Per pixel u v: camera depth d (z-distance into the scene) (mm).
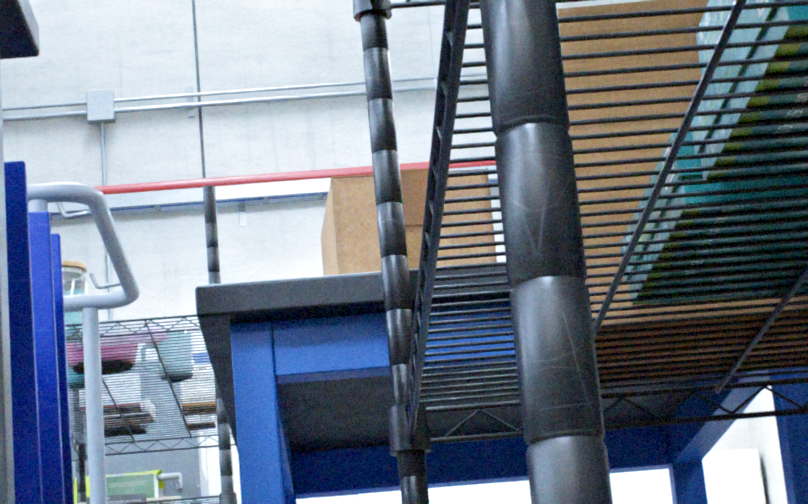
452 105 1011
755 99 1139
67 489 2026
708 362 1769
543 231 644
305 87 11539
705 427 2388
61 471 1956
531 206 647
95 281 2638
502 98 661
